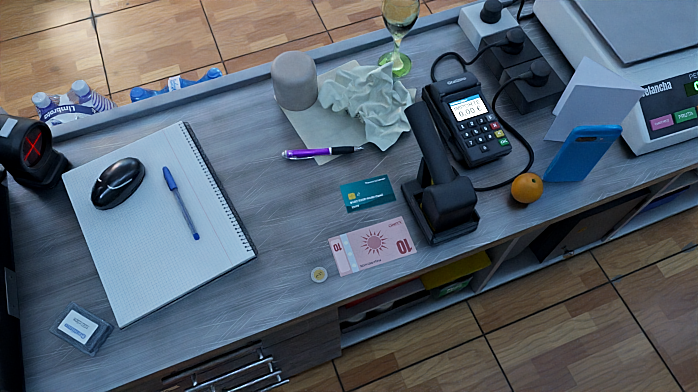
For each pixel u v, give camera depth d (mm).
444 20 1034
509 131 915
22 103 1966
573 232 1347
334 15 2177
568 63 990
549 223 850
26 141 785
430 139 756
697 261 1638
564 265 1636
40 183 850
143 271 775
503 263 1537
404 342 1525
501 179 868
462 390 1460
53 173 859
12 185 870
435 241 786
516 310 1568
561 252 1508
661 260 1643
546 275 1620
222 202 830
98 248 793
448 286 1411
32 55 2083
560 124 863
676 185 1395
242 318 759
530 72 898
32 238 823
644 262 1638
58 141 912
